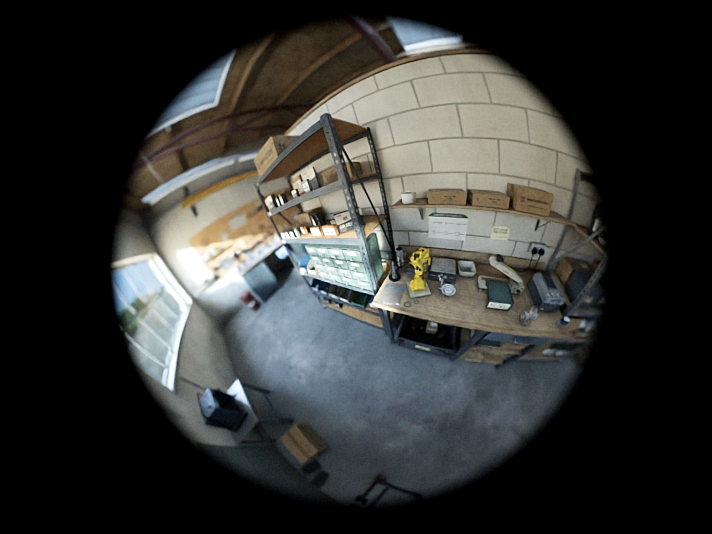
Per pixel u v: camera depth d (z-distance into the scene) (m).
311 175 0.923
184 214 1.199
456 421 0.477
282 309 2.243
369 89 0.439
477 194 0.486
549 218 0.254
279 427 0.620
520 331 0.346
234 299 2.419
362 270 0.931
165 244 0.908
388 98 0.456
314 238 0.989
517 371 0.515
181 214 1.137
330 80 1.087
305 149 0.696
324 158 0.969
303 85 0.992
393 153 0.721
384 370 1.122
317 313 2.002
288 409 0.826
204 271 1.766
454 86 0.232
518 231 0.534
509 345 0.517
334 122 0.443
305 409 0.842
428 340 1.246
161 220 0.744
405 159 0.713
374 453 0.421
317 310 2.055
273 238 3.072
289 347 1.553
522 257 0.586
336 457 0.398
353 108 0.582
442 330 1.208
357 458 0.388
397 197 0.925
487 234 0.701
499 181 0.466
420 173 0.731
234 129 0.853
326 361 1.328
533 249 0.471
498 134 0.298
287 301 2.405
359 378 1.102
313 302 2.229
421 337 1.303
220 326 1.966
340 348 1.447
